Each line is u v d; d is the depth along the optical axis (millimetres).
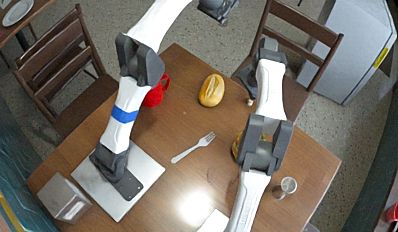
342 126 1772
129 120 662
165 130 898
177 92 969
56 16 2249
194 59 1043
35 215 633
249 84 815
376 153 1656
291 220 765
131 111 649
